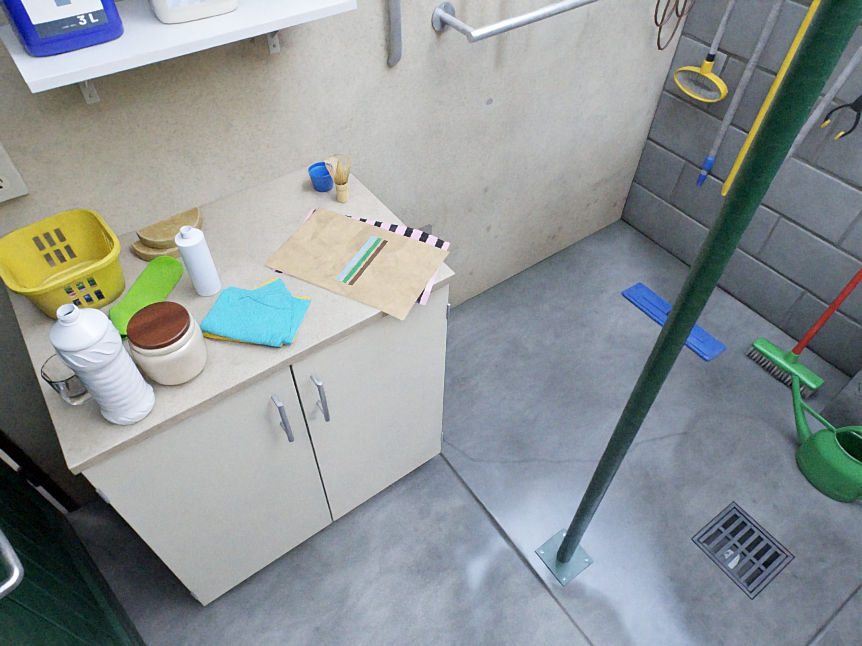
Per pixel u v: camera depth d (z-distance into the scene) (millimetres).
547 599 1676
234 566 1551
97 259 1294
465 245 2183
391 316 1264
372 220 1395
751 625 1639
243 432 1213
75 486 1782
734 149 2169
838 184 1933
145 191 1333
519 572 1723
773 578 1726
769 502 1869
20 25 896
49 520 1647
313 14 1073
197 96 1268
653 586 1701
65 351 872
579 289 2471
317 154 1542
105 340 897
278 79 1351
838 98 1829
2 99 1074
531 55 1775
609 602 1672
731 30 2000
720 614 1656
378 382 1401
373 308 1213
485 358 2231
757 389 2148
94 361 895
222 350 1140
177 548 1339
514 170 2074
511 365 2210
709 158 2195
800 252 2135
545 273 2533
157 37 989
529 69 1806
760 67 1979
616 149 2382
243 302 1193
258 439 1260
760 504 1865
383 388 1432
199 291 1220
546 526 1811
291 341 1143
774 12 1820
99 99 1158
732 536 1915
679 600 1678
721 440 2011
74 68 916
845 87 1801
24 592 1037
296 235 1355
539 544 1775
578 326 2338
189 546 1363
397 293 1238
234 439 1210
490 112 1823
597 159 2346
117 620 1483
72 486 1775
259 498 1412
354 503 1747
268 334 1131
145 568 1726
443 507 1848
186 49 985
